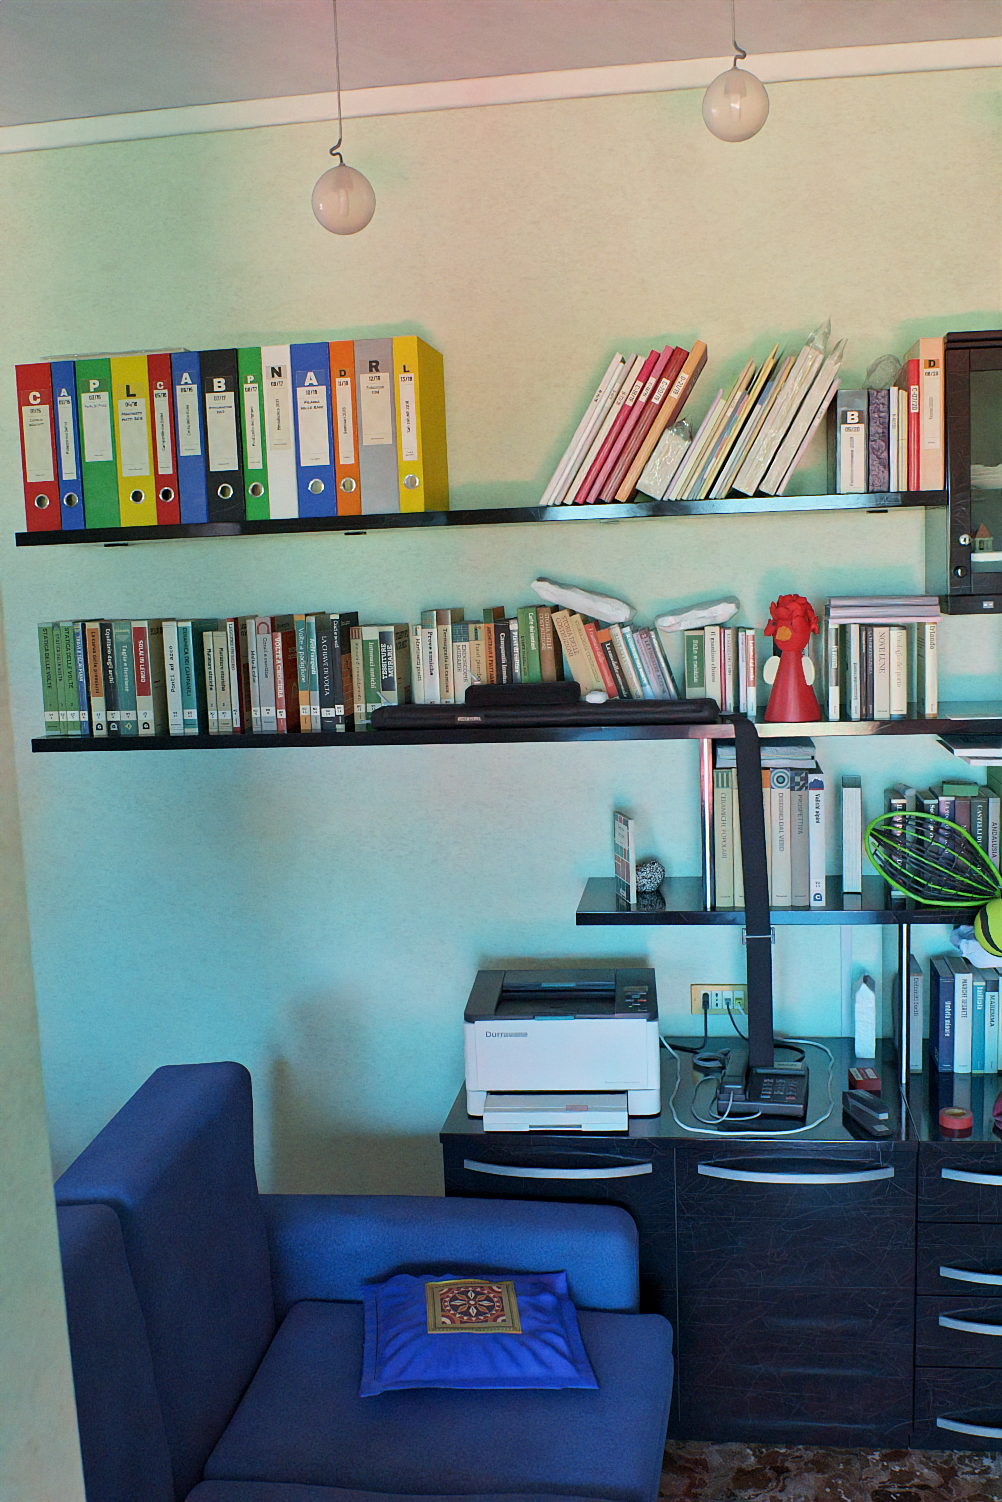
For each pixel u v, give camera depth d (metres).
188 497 2.963
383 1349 2.345
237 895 3.379
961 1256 2.652
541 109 3.035
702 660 2.960
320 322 3.168
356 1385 2.353
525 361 3.112
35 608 3.359
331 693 3.015
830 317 3.004
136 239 3.205
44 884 3.451
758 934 2.876
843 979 3.176
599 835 3.228
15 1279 1.066
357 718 3.088
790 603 2.811
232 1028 3.426
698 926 3.222
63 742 3.051
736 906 2.918
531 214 3.068
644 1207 2.732
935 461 2.741
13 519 3.338
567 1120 2.713
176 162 3.168
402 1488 2.106
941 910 2.819
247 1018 3.417
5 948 1.067
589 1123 2.710
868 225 2.967
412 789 3.279
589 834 3.231
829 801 3.141
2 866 1.066
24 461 3.006
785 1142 2.653
